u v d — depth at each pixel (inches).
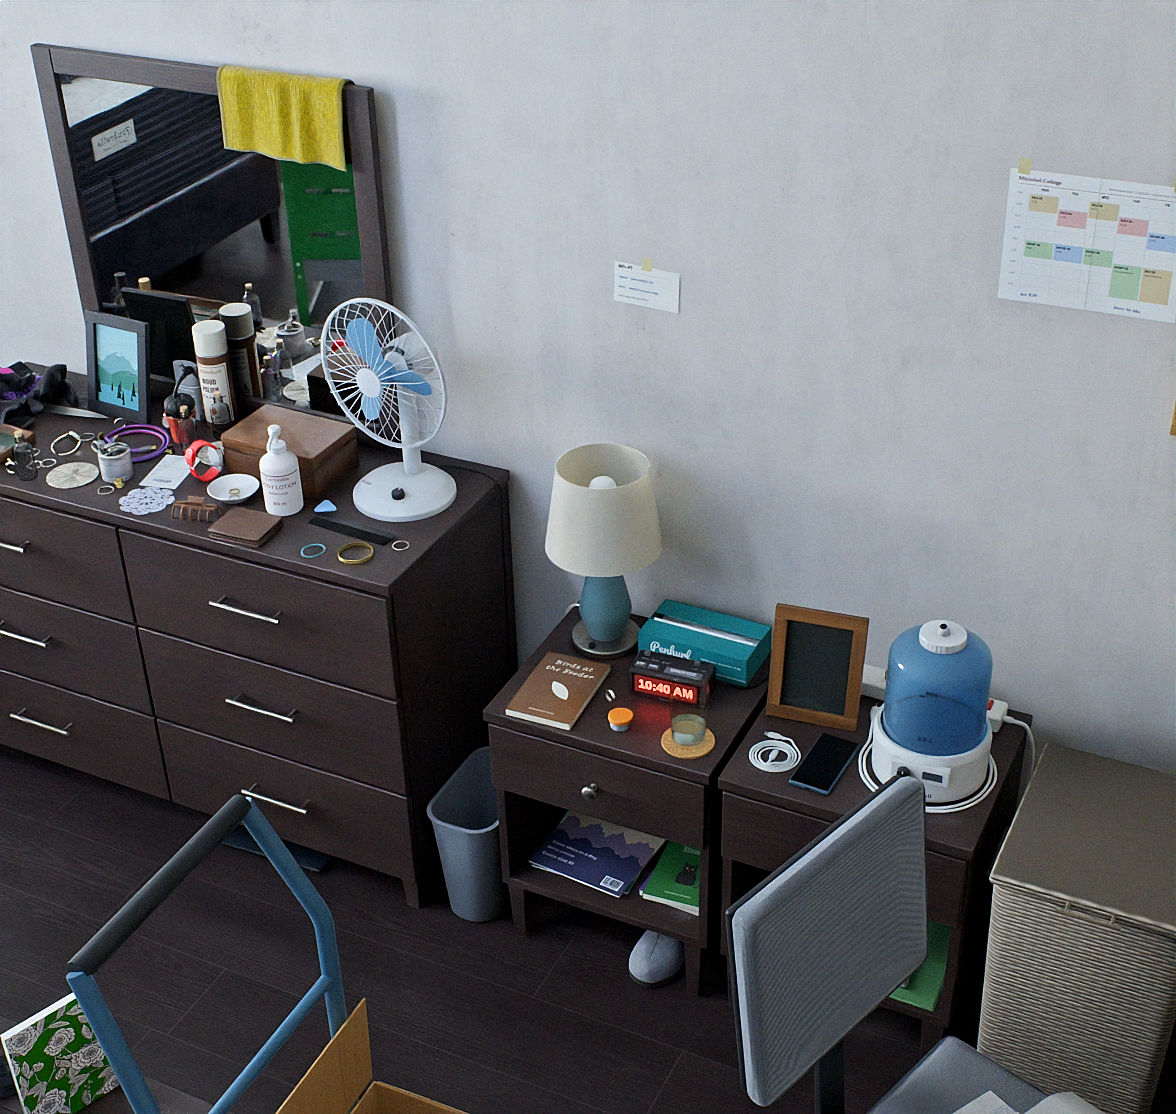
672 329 122.67
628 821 123.88
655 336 123.61
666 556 133.37
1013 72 102.90
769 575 129.89
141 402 141.87
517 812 132.47
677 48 111.67
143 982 134.27
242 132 127.61
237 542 126.62
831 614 119.02
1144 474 112.23
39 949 137.52
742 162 113.70
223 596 129.65
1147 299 106.18
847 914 93.40
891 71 106.16
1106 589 117.75
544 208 122.31
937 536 121.60
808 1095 123.52
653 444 128.52
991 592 121.96
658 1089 124.31
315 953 136.44
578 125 117.73
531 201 122.49
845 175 110.96
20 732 151.20
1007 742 120.20
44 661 144.27
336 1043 86.43
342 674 128.38
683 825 121.61
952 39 103.51
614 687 126.66
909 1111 100.23
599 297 124.05
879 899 95.50
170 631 134.83
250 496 131.72
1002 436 115.39
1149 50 98.84
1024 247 108.00
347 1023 87.05
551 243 123.54
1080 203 105.05
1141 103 100.52
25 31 135.28
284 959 135.97
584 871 134.00
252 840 146.48
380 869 138.27
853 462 121.59
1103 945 107.51
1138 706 121.32
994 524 119.07
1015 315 110.63
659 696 124.75
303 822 139.64
